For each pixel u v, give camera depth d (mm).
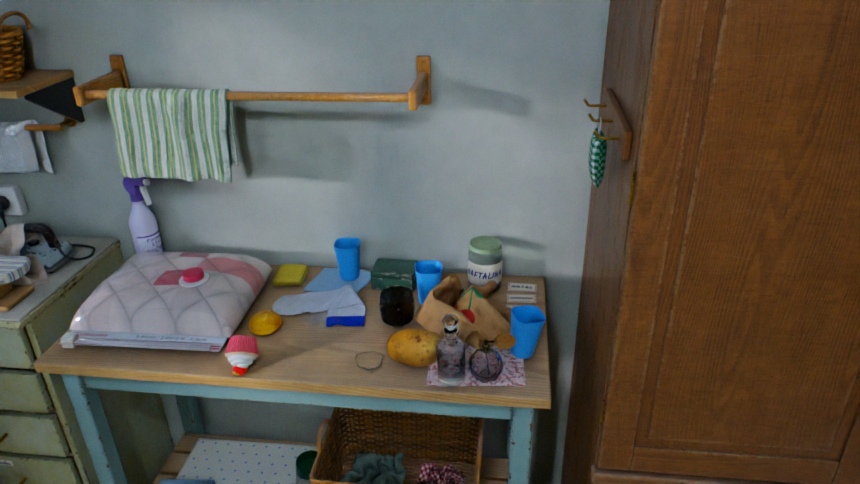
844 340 1079
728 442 1209
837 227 992
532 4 1379
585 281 1581
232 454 1919
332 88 1520
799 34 875
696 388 1162
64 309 1583
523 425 1331
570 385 1827
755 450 1215
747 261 1037
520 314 1370
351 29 1452
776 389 1141
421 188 1608
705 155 968
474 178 1578
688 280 1066
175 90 1394
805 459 1203
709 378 1149
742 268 1044
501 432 1939
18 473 1696
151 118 1427
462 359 1269
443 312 1425
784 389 1139
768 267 1037
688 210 1012
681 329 1110
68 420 1613
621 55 1177
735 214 1004
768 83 909
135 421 1912
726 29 884
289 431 2051
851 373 1107
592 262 1465
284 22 1464
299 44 1482
